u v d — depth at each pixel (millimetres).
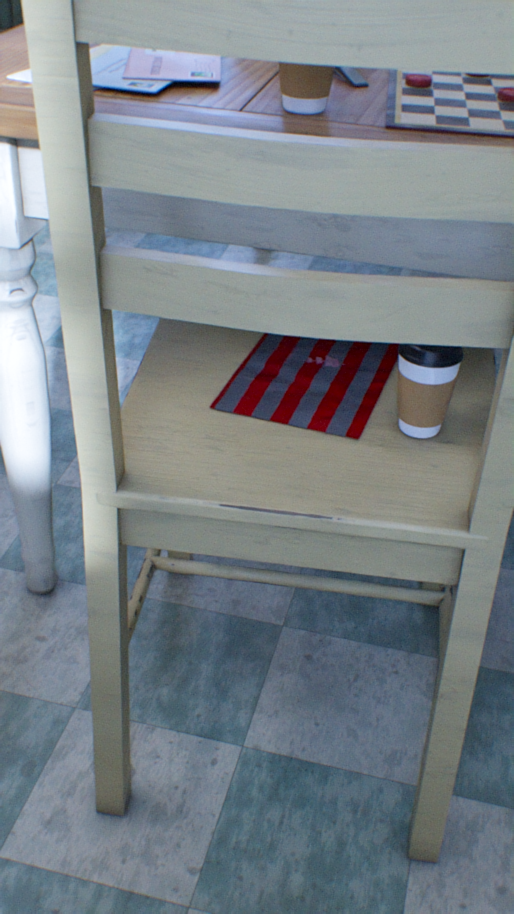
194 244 2623
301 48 655
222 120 974
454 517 942
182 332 1234
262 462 1005
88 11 674
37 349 1259
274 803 1207
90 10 673
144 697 1336
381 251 1058
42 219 1193
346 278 781
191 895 1104
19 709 1311
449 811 1208
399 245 1050
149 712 1316
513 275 1037
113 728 1113
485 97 1070
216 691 1350
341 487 975
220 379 1141
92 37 683
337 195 723
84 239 783
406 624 1473
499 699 1359
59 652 1398
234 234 1089
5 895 1095
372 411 1096
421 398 1015
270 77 1120
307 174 717
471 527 919
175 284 804
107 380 876
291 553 980
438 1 632
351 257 1070
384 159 705
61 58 693
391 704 1344
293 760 1261
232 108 1010
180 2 656
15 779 1220
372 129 969
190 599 1498
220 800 1207
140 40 676
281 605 1495
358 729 1306
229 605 1491
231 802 1206
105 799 1171
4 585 1507
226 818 1187
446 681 1014
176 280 801
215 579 1538
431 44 646
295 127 964
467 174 709
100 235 802
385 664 1404
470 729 1314
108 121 729
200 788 1220
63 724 1293
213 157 724
